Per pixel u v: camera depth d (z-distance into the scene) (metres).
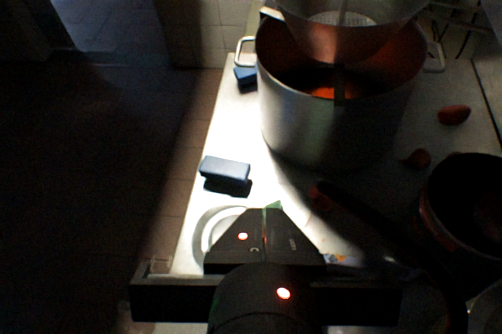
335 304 0.193
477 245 0.497
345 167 0.644
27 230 1.637
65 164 1.853
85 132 1.979
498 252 0.495
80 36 2.534
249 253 0.209
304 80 0.777
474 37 0.818
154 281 0.194
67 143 1.938
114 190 1.740
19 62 2.399
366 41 0.470
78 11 2.736
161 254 1.529
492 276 0.450
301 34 0.495
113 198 1.714
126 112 2.056
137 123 1.998
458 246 0.426
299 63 0.777
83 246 1.575
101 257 1.538
